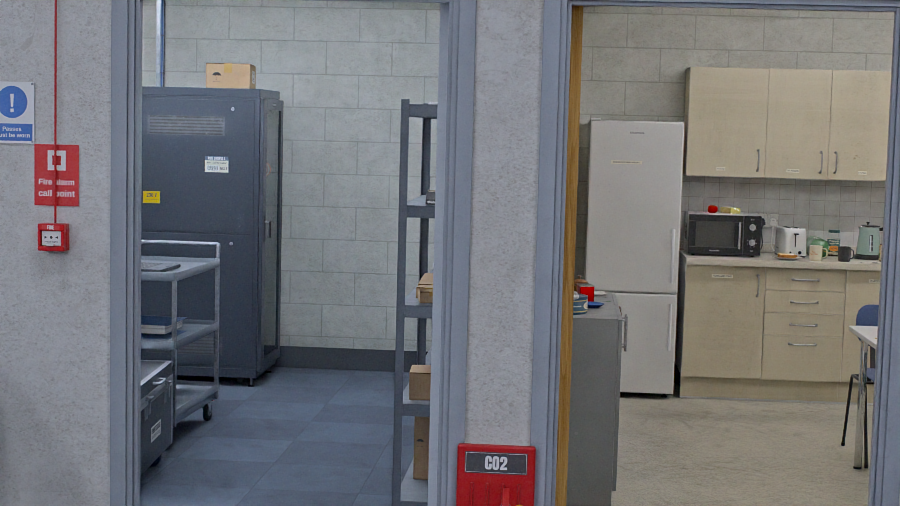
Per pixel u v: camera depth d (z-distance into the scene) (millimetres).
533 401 4411
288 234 9525
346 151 9438
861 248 8916
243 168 8715
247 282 8779
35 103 4478
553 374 4408
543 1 4312
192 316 8830
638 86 9233
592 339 6149
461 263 4390
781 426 8065
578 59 4408
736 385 8842
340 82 9399
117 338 4508
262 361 8874
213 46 9450
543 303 4380
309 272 9536
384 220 9459
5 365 4568
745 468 7024
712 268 8723
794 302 8662
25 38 4462
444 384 4440
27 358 4559
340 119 9422
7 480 4604
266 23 9405
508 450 4401
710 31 9161
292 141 9464
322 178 9469
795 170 8878
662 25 9183
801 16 9102
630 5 4294
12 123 4485
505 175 4371
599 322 6139
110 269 4489
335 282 9527
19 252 4528
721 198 9243
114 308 4500
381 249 9479
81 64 4454
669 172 8641
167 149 8745
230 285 8790
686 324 8768
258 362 8827
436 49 9324
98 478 4576
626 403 8640
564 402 4511
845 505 6357
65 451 4577
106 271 4509
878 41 9074
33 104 4473
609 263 8725
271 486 6441
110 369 4520
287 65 9419
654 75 9218
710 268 8724
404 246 5778
